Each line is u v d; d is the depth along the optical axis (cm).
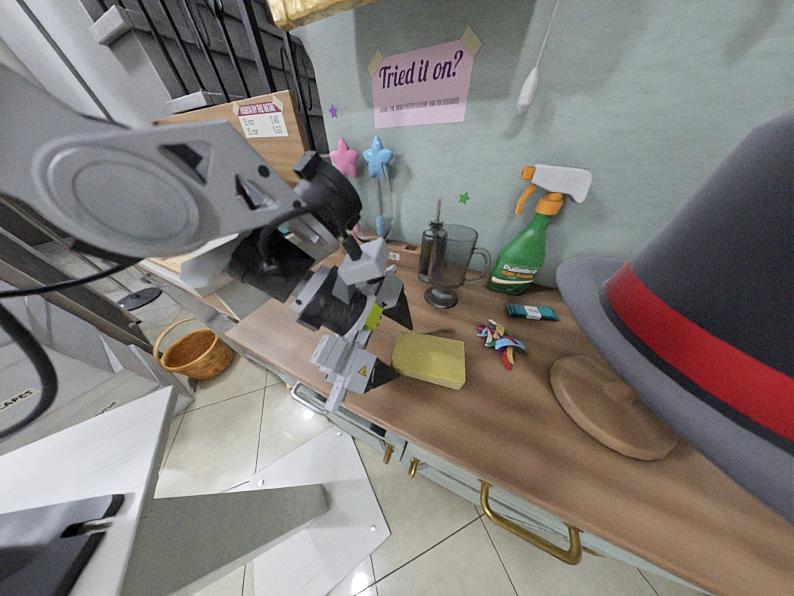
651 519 14.7
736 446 8.3
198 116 49.6
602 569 56.4
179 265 35.1
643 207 25.5
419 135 31.5
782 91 16.3
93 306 102.6
